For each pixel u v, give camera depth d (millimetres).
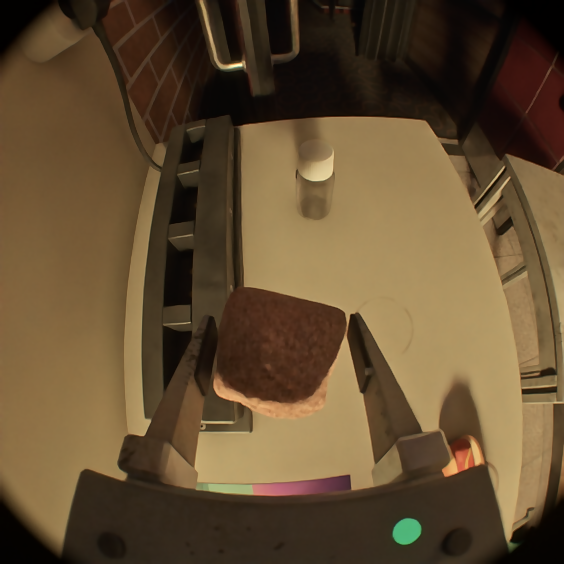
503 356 222
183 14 443
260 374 92
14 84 88
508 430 190
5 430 83
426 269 264
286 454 212
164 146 361
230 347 96
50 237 161
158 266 233
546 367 225
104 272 238
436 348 235
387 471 60
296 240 286
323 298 262
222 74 937
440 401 216
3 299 109
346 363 239
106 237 244
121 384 236
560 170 644
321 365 97
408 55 1828
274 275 274
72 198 188
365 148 329
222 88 986
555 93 502
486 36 825
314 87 1772
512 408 199
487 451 187
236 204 293
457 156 1455
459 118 1504
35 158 134
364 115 1614
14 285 120
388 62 1956
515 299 1096
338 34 2270
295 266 276
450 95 1498
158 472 51
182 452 67
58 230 171
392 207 293
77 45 141
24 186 127
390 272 266
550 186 282
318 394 103
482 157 1238
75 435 149
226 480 205
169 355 218
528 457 770
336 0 2207
